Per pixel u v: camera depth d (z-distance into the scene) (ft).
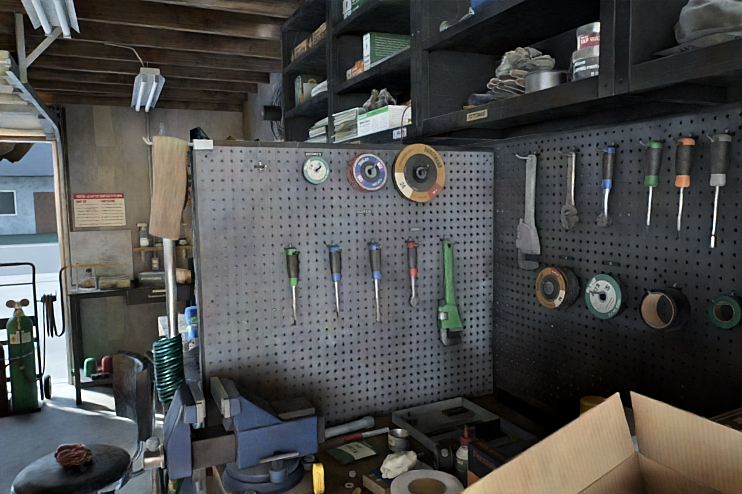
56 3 6.647
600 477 2.439
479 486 2.177
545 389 5.345
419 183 5.417
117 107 15.825
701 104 3.615
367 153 5.143
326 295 5.199
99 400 14.647
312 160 4.968
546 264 5.251
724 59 2.636
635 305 4.356
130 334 16.428
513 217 5.643
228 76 13.791
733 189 3.617
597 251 4.674
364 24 6.934
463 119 4.619
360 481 4.274
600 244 4.641
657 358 4.201
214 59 12.350
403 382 5.627
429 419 5.408
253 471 4.118
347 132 6.910
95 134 15.641
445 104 5.407
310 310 5.143
